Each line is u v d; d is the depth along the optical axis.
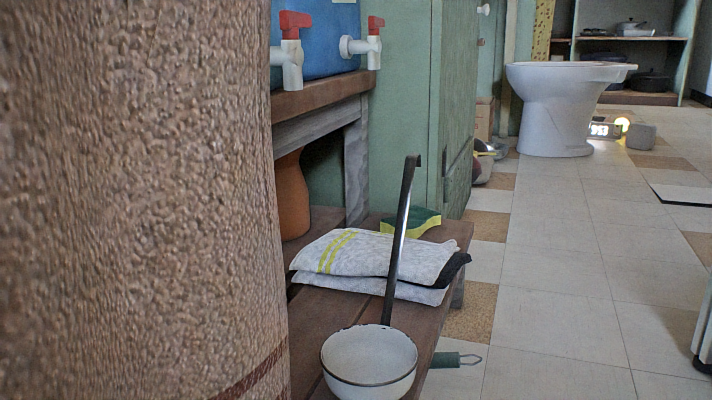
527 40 2.354
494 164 2.001
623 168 1.913
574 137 2.139
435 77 0.922
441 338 0.882
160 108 0.154
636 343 0.849
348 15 0.803
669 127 2.688
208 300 0.185
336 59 0.772
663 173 1.839
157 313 0.166
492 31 2.395
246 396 0.212
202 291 0.182
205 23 0.163
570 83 1.953
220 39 0.171
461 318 0.942
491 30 2.395
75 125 0.121
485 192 1.662
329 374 0.471
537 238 1.291
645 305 0.965
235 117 0.185
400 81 0.947
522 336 0.880
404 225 0.562
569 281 1.068
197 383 0.187
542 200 1.574
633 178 1.784
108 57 0.133
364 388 0.456
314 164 1.067
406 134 0.976
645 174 1.830
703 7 3.541
